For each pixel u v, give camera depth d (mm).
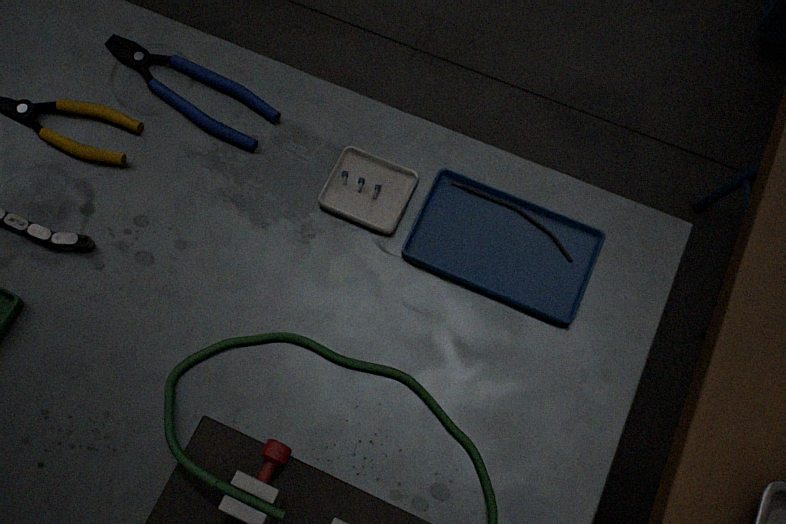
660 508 653
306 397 673
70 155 757
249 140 749
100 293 707
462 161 755
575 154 1774
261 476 622
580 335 693
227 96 781
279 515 592
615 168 1761
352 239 726
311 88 785
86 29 810
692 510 640
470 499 643
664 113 1812
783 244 724
